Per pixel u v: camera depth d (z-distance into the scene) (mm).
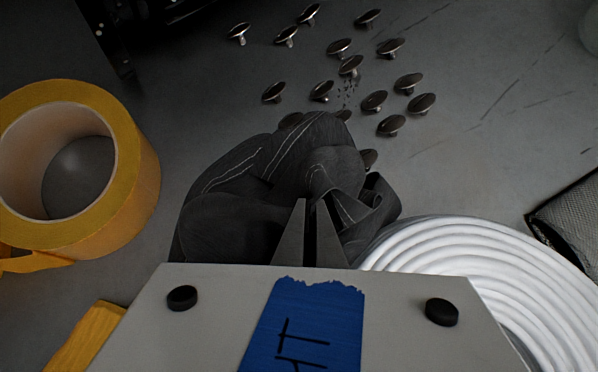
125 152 246
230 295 82
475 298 84
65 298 264
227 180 282
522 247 228
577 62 321
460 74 316
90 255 261
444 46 322
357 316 76
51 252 239
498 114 309
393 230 236
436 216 239
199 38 316
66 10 317
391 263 221
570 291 223
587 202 280
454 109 309
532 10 332
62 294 265
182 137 295
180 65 310
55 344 258
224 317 76
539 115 309
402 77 306
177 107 301
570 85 316
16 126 250
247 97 305
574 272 227
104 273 269
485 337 74
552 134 306
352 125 303
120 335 73
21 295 264
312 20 317
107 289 266
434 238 227
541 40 325
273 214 199
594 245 267
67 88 255
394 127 287
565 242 280
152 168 268
